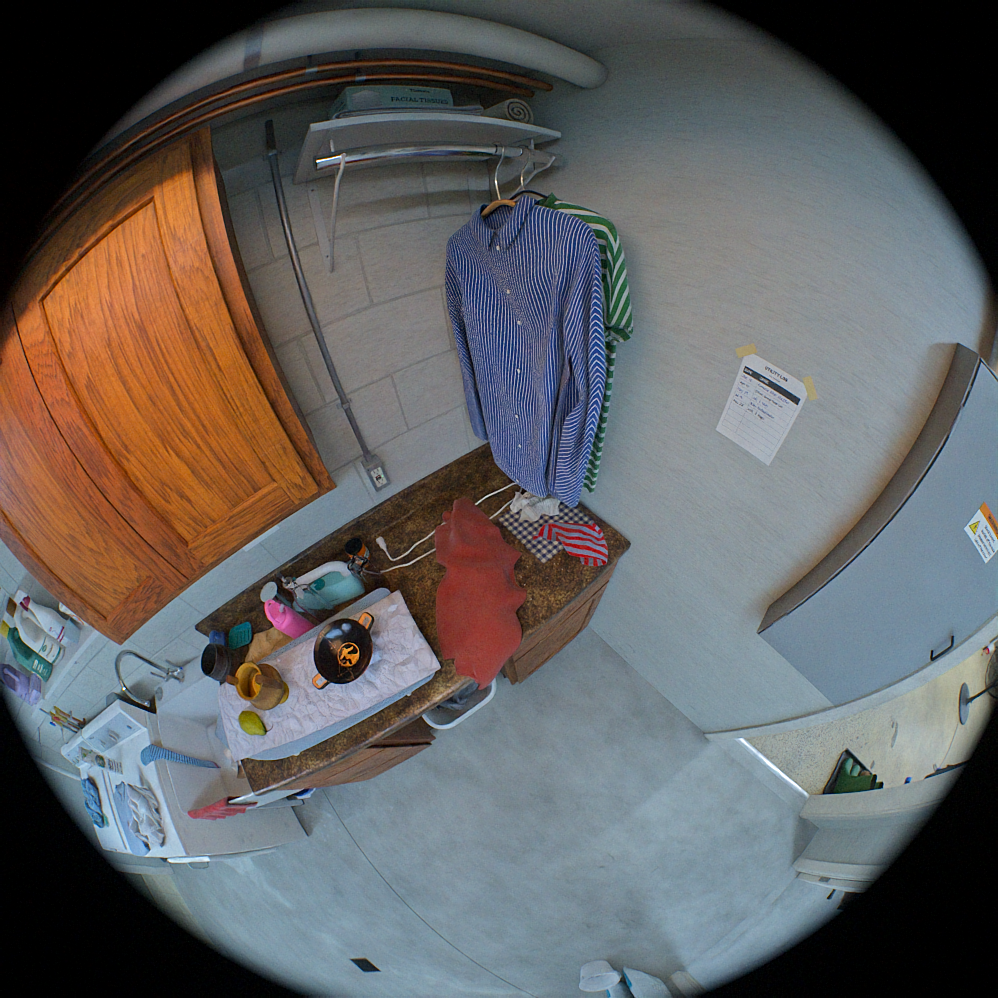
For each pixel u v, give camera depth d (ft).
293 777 1.591
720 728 3.163
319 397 2.286
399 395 2.798
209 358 0.884
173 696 1.928
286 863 1.825
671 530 2.623
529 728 4.218
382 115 0.616
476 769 3.765
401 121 0.699
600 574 2.950
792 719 1.819
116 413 0.619
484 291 2.006
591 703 4.396
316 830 2.613
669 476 2.358
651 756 3.552
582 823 2.922
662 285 1.520
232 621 2.608
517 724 4.283
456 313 2.370
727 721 2.958
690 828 2.384
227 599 2.529
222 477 1.230
